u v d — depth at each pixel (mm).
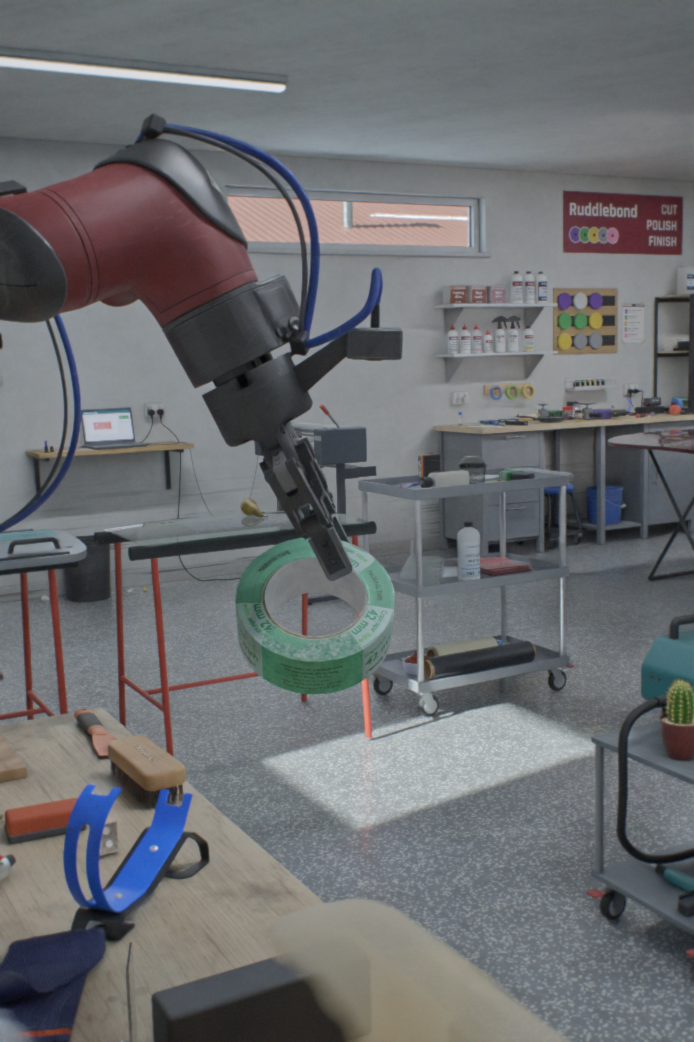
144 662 5359
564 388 8660
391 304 7866
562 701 4574
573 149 7465
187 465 7290
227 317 829
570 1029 2362
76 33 4553
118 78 5280
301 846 3282
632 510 8561
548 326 8523
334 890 3005
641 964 2603
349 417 7809
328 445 6386
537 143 7213
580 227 8558
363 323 7779
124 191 794
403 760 3957
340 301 7677
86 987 903
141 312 7035
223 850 1148
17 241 747
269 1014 761
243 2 4218
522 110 6224
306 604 4542
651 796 3577
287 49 4869
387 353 849
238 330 832
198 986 761
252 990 755
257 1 4211
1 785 1345
